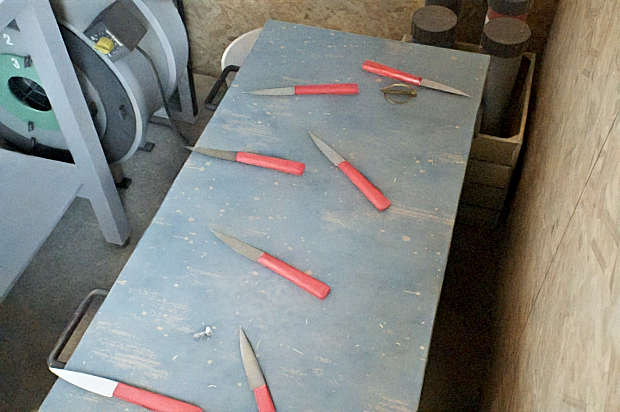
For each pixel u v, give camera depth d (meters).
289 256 0.946
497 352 1.257
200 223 0.986
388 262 0.938
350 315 0.884
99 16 1.423
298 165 1.042
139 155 1.880
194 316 0.886
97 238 1.695
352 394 0.815
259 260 0.930
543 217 1.031
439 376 1.448
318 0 1.785
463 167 1.053
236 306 0.895
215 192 1.025
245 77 1.199
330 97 1.163
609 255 0.587
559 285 0.784
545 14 1.637
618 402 0.481
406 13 1.738
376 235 0.969
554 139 1.106
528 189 1.320
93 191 1.515
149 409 0.807
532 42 1.700
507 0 1.447
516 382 0.956
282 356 0.847
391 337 0.863
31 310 1.565
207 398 0.814
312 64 1.221
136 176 1.829
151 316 0.887
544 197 1.068
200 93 2.047
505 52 1.368
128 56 1.514
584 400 0.572
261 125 1.119
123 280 0.924
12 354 1.495
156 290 0.913
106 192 1.520
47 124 1.643
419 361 0.842
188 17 1.953
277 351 0.852
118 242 1.649
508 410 0.979
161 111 1.961
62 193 1.480
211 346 0.858
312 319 0.881
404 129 1.110
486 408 1.253
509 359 1.075
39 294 1.592
